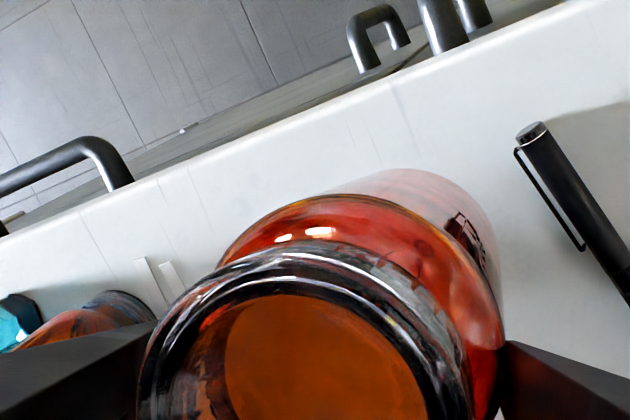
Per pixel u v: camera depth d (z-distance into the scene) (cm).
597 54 21.1
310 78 88.8
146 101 131.4
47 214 55.7
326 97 43.8
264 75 121.7
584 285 23.9
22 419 6.1
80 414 7.3
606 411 7.3
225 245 28.2
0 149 147.4
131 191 28.8
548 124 22.3
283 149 25.7
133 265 30.1
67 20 130.3
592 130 21.9
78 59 132.7
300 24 116.1
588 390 7.7
